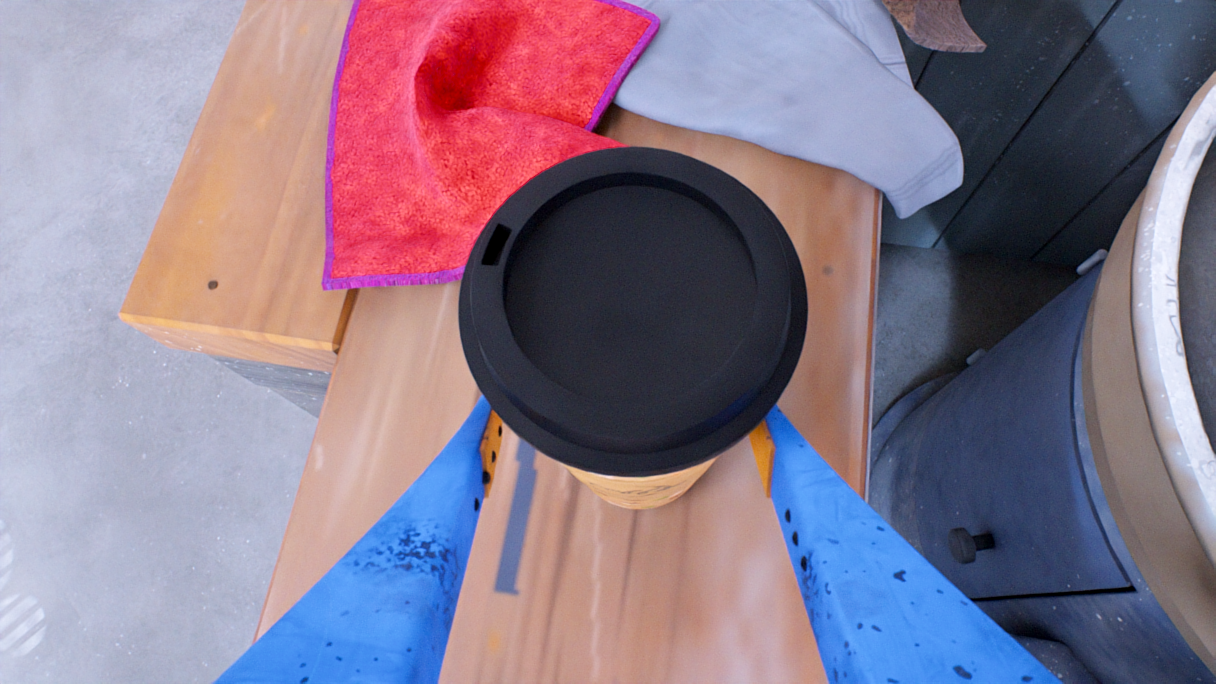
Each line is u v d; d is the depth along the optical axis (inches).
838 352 13.16
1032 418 21.44
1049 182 36.91
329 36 16.20
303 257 14.41
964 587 26.95
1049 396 20.65
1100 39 28.44
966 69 30.94
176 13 53.99
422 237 14.16
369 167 14.83
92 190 49.16
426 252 13.77
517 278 7.27
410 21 16.00
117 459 42.78
